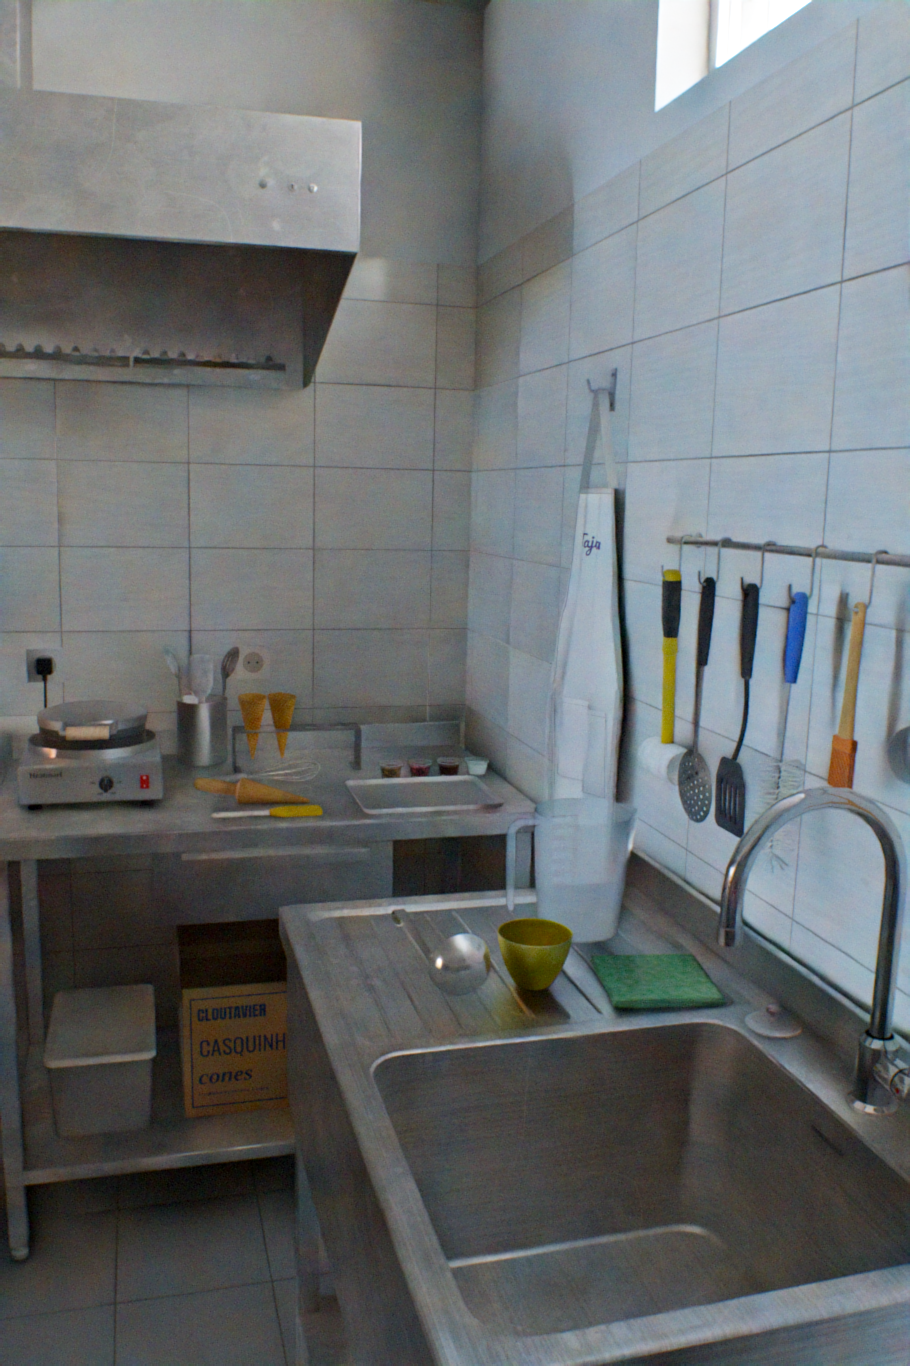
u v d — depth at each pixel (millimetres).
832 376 1343
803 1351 870
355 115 2604
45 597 2608
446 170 2681
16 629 2603
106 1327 2036
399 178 2655
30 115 1792
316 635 2793
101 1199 2417
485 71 2640
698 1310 875
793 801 1088
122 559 2639
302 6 2532
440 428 2785
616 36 1915
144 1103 2445
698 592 1685
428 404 2767
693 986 1463
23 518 2566
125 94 2467
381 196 2652
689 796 1580
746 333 1532
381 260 2678
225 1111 2412
